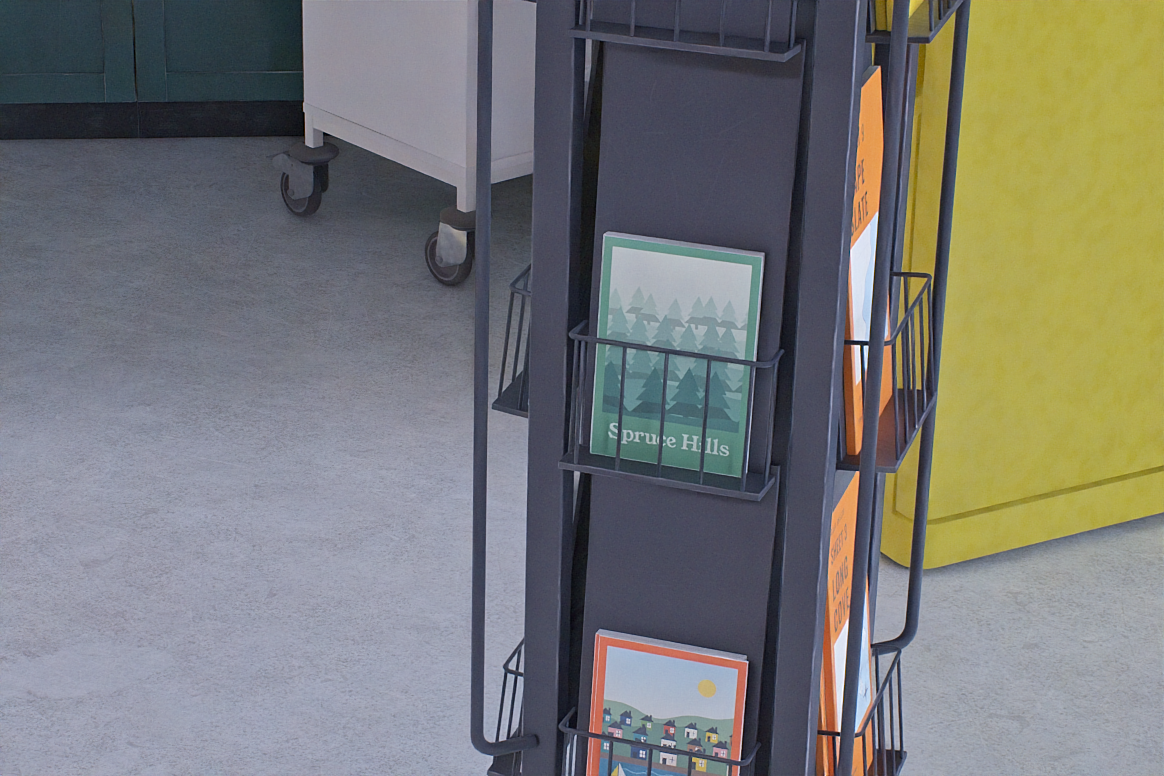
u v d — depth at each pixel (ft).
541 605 6.126
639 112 5.685
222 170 17.958
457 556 12.934
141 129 18.501
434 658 12.024
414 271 16.354
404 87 16.001
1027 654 12.190
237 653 12.022
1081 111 12.321
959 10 6.089
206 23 18.115
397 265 16.439
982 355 12.543
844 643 6.243
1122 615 12.552
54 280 16.076
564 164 5.701
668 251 5.711
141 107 18.440
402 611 12.417
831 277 5.604
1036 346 12.685
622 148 5.719
